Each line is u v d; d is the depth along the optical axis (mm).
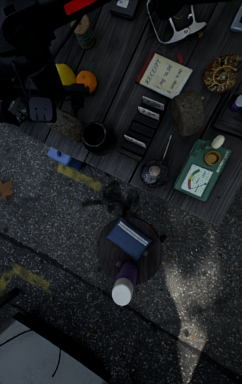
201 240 1363
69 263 1483
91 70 682
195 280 1357
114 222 988
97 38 684
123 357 1399
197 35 639
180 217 1389
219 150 579
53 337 1353
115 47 674
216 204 605
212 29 634
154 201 1419
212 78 612
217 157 577
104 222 1462
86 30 625
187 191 582
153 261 953
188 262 1368
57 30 704
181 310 1361
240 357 1307
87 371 1262
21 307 1515
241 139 605
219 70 611
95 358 1424
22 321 1364
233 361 1311
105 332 1423
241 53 619
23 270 1529
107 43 678
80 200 1496
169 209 1402
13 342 1227
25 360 1170
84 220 1484
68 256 1487
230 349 1315
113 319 1419
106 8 684
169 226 1396
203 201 611
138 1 653
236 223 1339
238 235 1335
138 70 660
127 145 625
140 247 934
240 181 600
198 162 585
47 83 469
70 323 1460
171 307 1370
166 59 640
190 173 586
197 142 589
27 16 339
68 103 688
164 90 636
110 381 1404
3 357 1141
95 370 1287
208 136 618
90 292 1451
